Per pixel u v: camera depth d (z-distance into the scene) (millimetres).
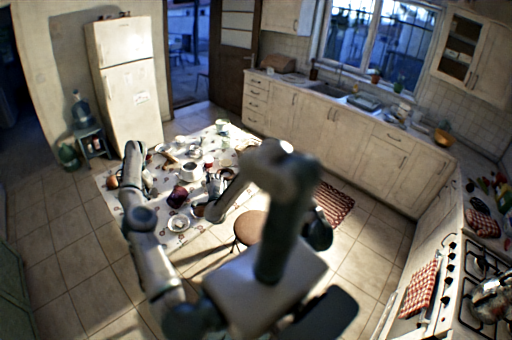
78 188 1993
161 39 2564
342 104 2033
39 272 1185
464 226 853
